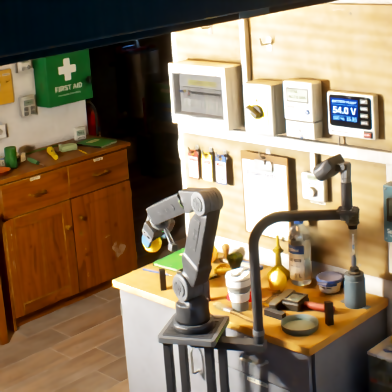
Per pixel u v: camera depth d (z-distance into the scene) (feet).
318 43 10.023
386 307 9.992
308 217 8.614
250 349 8.926
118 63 27.183
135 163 27.187
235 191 11.342
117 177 17.743
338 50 9.843
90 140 18.062
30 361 15.069
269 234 10.906
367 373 9.798
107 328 16.164
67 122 18.413
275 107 10.361
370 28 9.498
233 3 2.847
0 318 15.668
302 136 10.171
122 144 17.734
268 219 8.677
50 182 16.574
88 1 2.432
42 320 16.686
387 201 9.188
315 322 9.427
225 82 10.724
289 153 10.596
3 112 17.286
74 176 16.970
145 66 26.959
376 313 9.837
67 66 17.791
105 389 13.964
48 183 16.543
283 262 11.008
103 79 30.812
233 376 9.900
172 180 25.345
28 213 16.259
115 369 14.600
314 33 10.040
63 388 14.079
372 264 9.988
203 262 8.881
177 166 26.774
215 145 11.461
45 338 15.918
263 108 10.387
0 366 14.951
